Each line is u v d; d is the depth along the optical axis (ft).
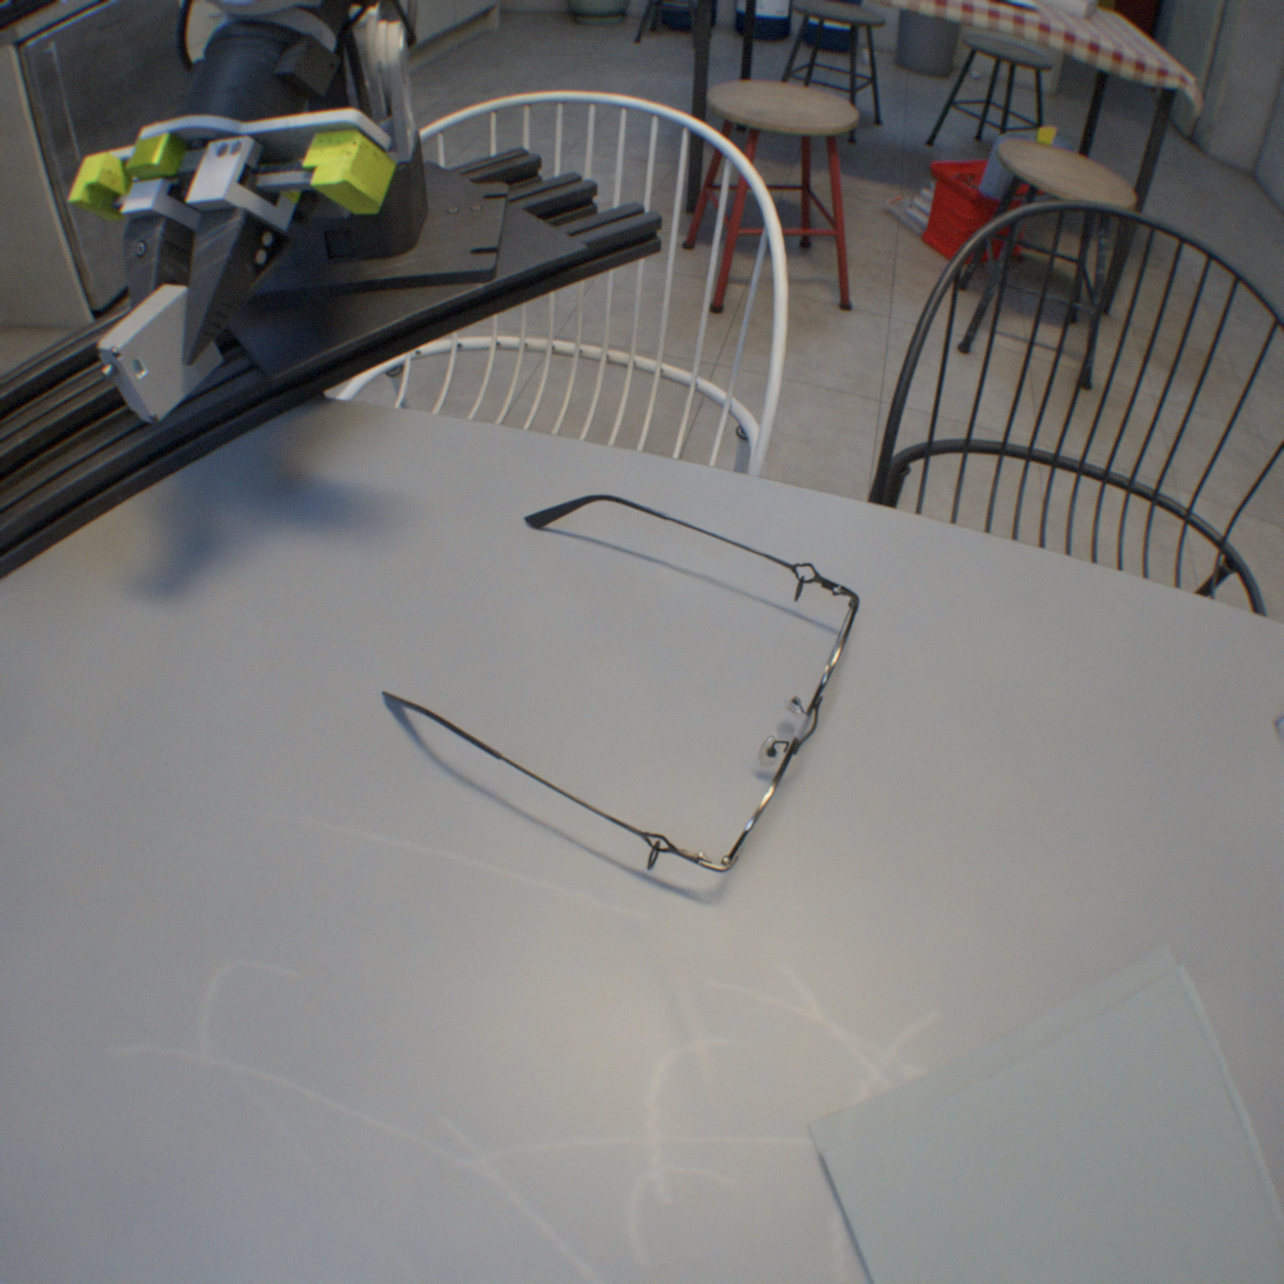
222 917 0.950
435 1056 0.869
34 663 1.163
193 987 0.891
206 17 5.790
